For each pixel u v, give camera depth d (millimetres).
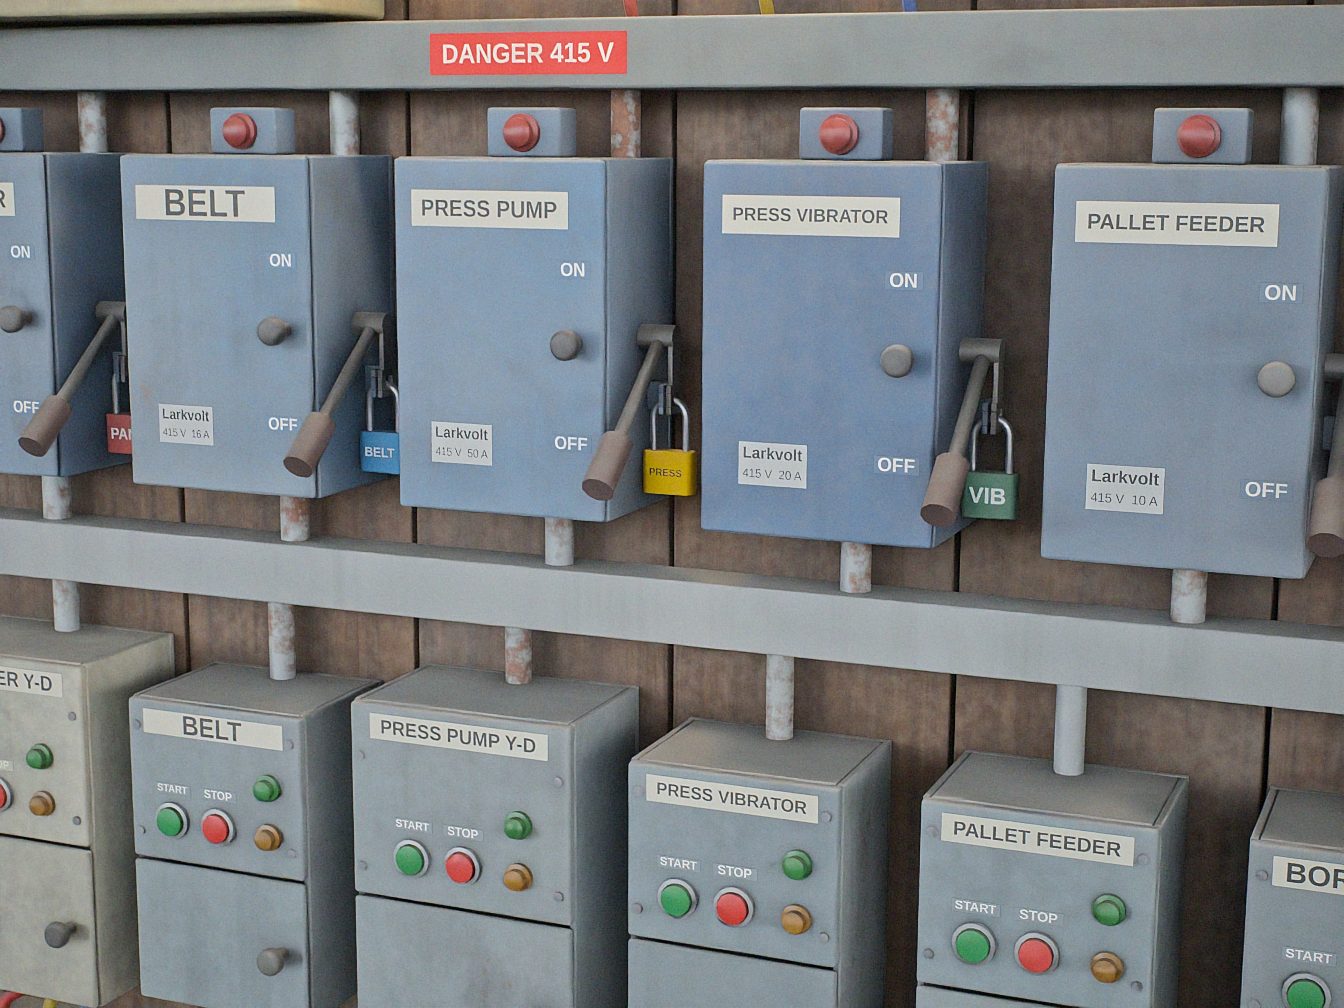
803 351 1403
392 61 1545
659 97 1549
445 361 1509
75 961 1737
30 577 1851
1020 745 1524
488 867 1566
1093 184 1311
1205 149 1313
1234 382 1298
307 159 1535
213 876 1667
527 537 1652
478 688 1625
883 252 1371
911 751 1558
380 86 1553
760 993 1496
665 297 1558
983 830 1410
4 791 1729
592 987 1593
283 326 1536
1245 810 1468
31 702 1709
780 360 1411
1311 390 1282
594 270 1452
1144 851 1370
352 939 1711
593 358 1464
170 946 1695
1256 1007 1356
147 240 1591
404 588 1645
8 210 1636
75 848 1720
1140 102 1416
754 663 1595
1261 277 1281
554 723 1533
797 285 1397
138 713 1669
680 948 1516
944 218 1361
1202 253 1293
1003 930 1416
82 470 1692
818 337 1398
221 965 1678
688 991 1518
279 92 1672
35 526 1776
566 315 1466
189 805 1664
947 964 1436
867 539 1408
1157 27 1332
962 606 1474
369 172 1611
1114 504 1339
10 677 1713
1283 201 1269
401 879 1598
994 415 1418
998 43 1372
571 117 1509
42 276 1634
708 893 1498
